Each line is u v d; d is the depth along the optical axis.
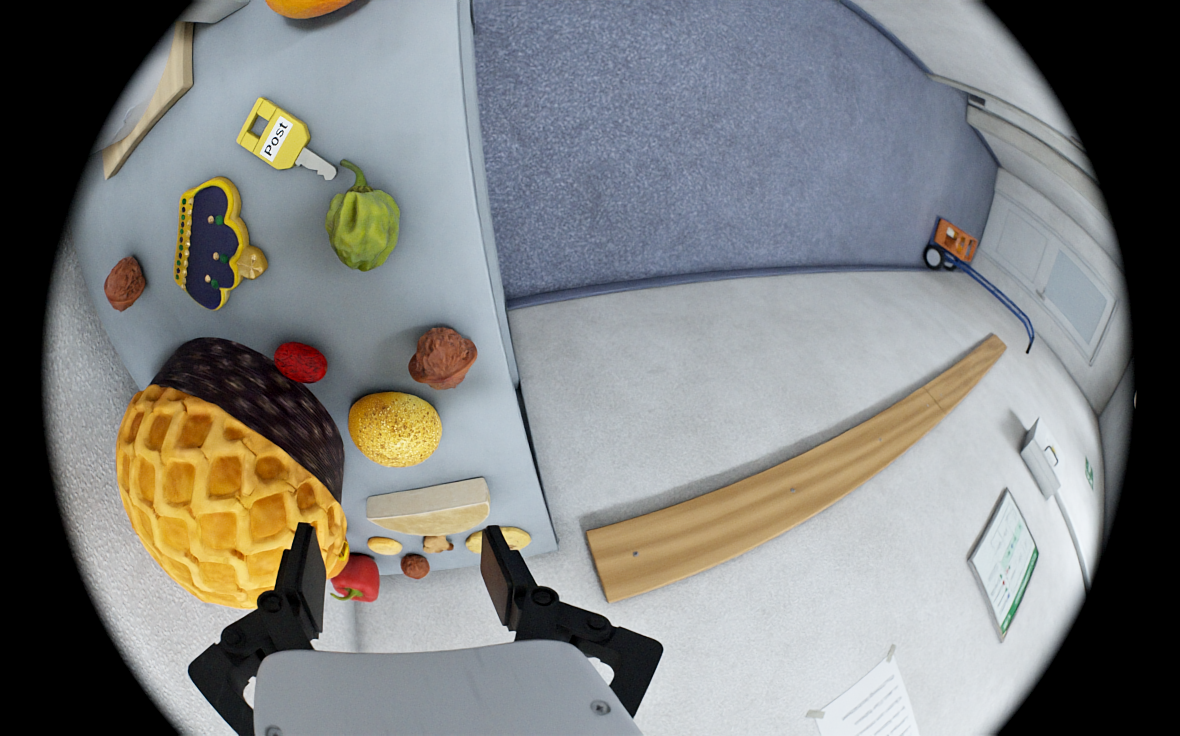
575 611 0.108
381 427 0.206
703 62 0.721
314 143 0.107
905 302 1.248
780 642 0.395
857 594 0.422
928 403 0.731
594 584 0.511
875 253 1.481
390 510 0.293
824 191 1.140
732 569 0.512
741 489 0.612
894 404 0.743
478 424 0.275
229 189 0.091
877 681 0.271
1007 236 1.367
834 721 0.244
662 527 0.567
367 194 0.121
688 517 0.578
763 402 0.801
